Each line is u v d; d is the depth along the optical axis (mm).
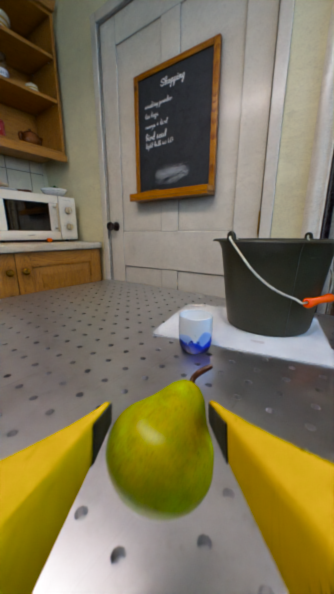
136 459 129
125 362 492
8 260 1135
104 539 207
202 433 147
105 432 141
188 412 151
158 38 1078
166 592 176
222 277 1129
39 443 93
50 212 1437
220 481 255
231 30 906
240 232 1030
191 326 501
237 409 360
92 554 197
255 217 982
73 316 769
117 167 1362
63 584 180
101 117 1337
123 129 1293
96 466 272
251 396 389
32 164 1673
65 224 1520
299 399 382
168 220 1232
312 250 518
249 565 190
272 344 565
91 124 1407
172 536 209
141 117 1191
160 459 128
